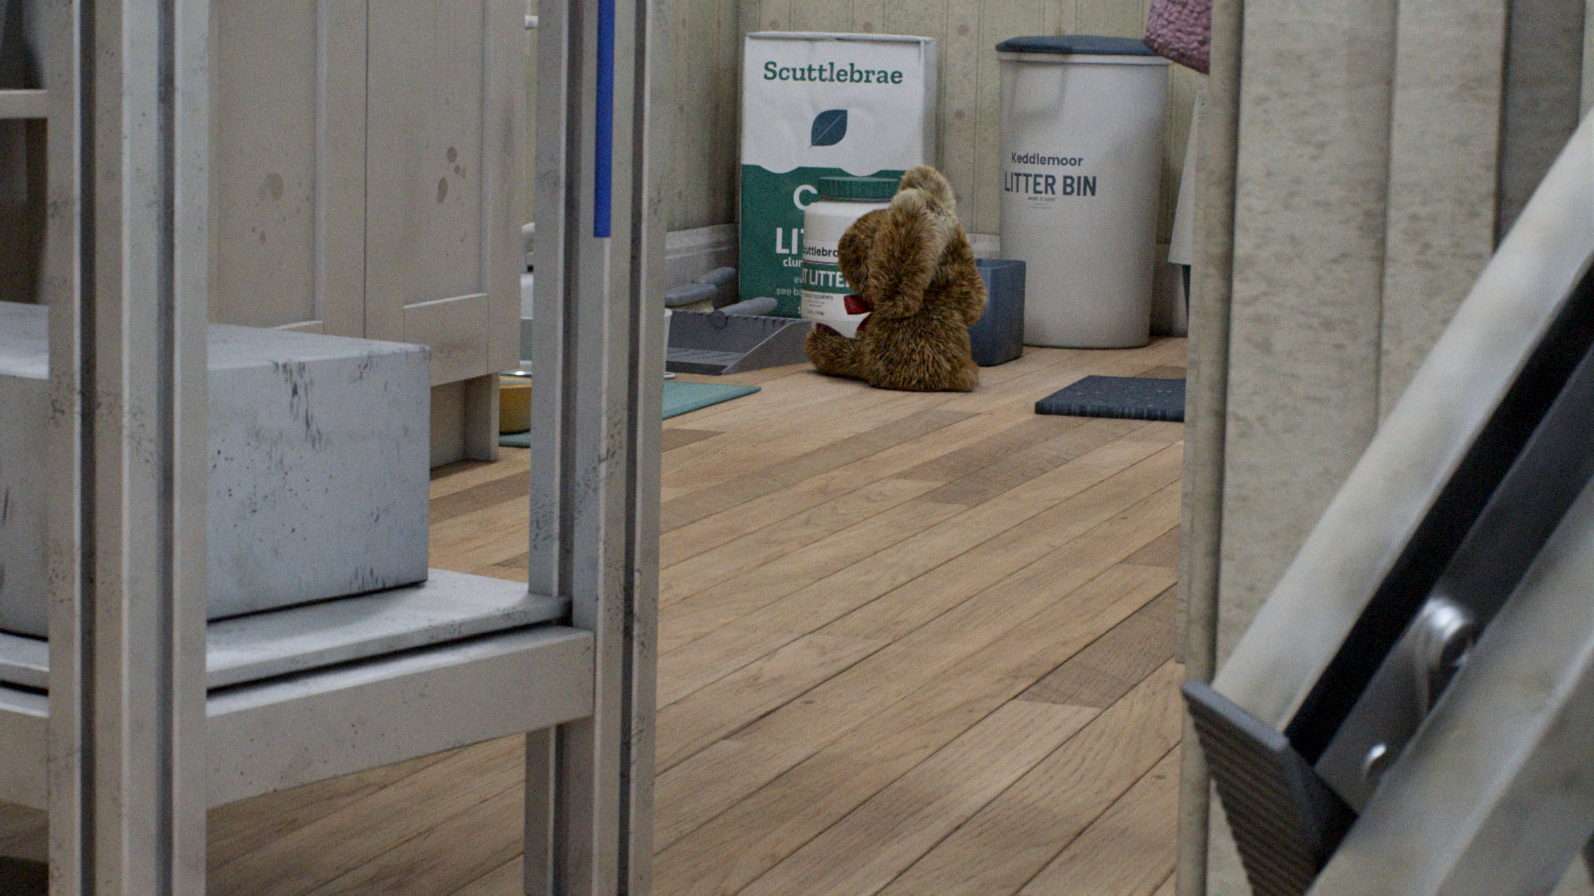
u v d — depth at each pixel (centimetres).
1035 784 171.7
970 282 359.0
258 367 129.7
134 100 112.2
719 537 251.0
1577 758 58.4
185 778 117.2
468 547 243.0
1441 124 101.0
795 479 284.0
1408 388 59.1
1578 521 58.6
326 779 123.6
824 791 168.8
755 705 189.5
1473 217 101.0
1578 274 58.0
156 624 115.5
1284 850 60.4
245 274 242.8
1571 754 58.3
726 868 152.9
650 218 135.9
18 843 154.0
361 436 134.9
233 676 121.5
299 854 153.4
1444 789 57.9
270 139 245.1
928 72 425.0
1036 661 205.0
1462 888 57.9
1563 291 58.0
